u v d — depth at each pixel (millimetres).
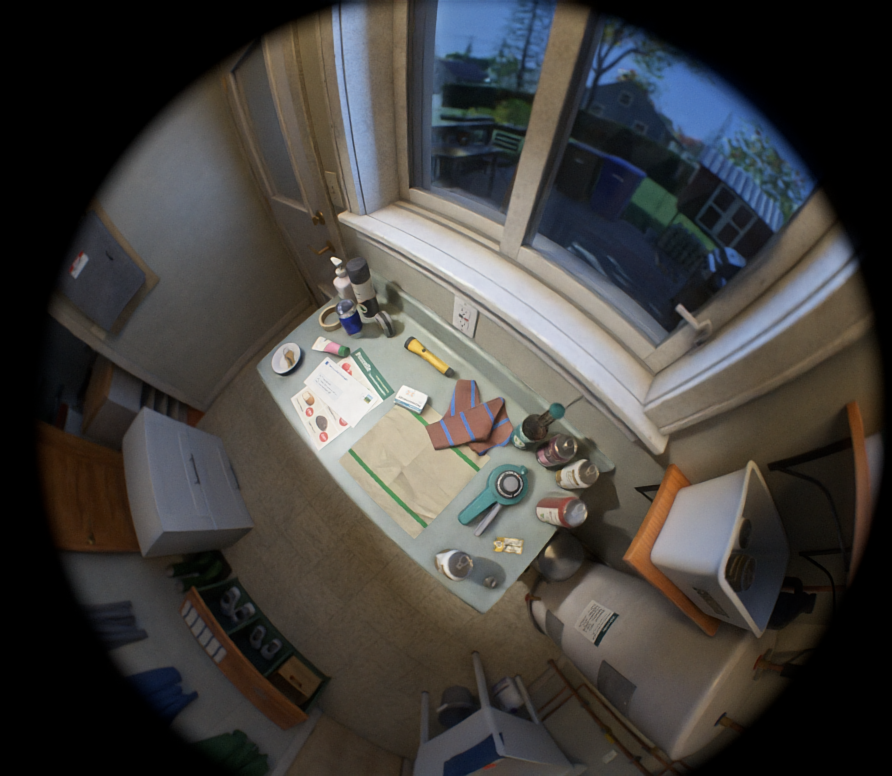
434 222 477
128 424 768
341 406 632
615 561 1130
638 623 520
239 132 356
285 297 1543
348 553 1277
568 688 817
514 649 1136
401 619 1171
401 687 986
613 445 508
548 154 222
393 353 695
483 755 332
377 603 1192
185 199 442
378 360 685
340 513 1349
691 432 309
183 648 420
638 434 363
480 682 818
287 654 877
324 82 143
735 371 182
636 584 739
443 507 575
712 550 196
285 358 652
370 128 283
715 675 155
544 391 568
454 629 1172
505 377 613
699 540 232
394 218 478
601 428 502
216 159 417
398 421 632
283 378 647
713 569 176
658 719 178
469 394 652
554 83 115
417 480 591
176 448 865
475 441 619
